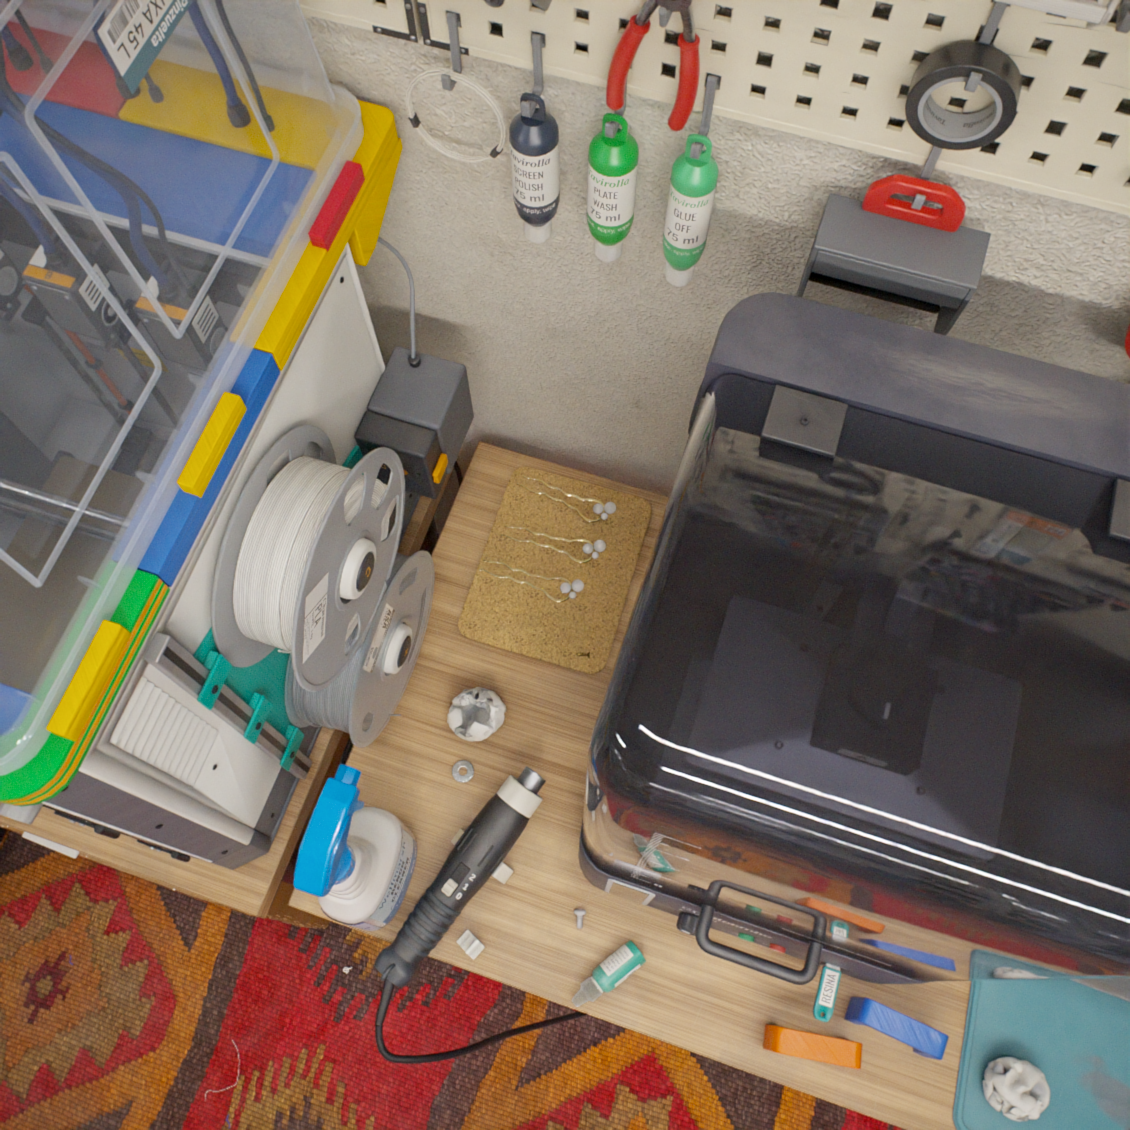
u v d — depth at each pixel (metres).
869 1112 0.959
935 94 0.627
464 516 1.193
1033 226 0.721
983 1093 0.963
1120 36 0.559
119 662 0.642
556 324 1.016
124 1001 1.676
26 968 1.695
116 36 0.547
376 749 1.091
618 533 1.179
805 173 0.744
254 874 1.044
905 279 0.706
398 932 0.996
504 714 1.105
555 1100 1.617
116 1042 1.653
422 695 1.113
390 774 1.081
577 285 0.949
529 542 1.176
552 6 0.660
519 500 1.196
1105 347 0.803
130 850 1.053
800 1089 0.967
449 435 0.966
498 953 1.014
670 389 1.054
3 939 1.712
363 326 0.875
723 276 0.873
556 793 1.072
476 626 1.138
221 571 0.732
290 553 0.745
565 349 1.050
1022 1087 0.930
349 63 0.792
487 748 1.091
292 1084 1.628
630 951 0.990
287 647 0.795
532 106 0.714
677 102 0.670
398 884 0.967
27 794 0.605
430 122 0.821
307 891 0.786
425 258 0.988
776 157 0.739
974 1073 0.969
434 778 1.079
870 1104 0.962
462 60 0.753
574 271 0.932
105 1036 1.656
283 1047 1.648
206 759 0.825
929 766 0.688
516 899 1.033
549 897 1.033
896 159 0.707
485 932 1.021
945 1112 0.959
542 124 0.728
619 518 1.187
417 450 0.921
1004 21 0.573
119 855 1.051
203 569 0.723
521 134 0.731
